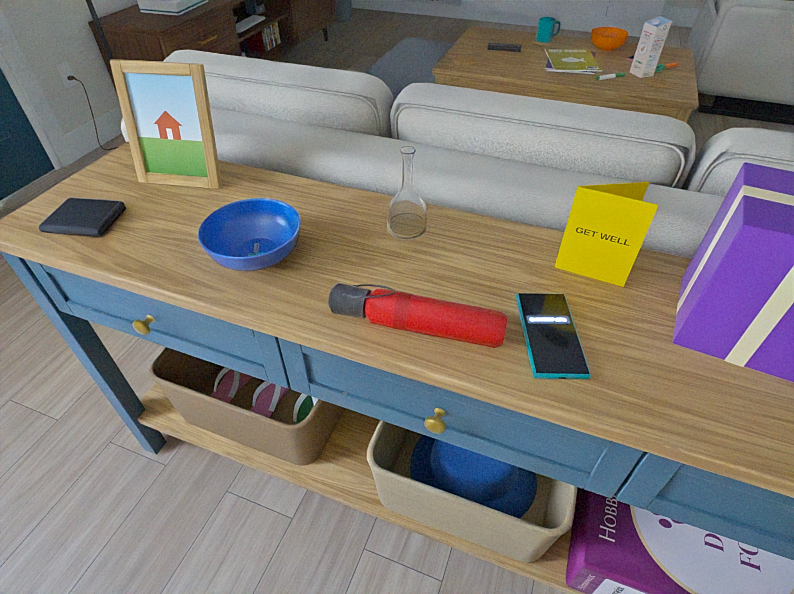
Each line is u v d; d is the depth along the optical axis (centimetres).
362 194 94.5
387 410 77.5
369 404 78.3
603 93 204.9
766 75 263.3
